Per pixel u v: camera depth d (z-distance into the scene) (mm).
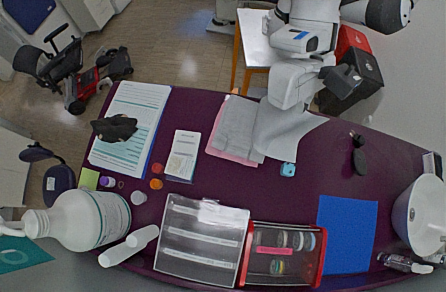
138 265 367
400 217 399
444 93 473
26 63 826
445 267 255
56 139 1496
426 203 466
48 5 1092
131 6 2118
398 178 531
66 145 1482
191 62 1756
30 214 185
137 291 286
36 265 196
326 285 380
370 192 516
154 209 492
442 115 498
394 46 830
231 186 517
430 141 583
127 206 469
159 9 2058
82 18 1580
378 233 475
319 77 274
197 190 511
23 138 1202
